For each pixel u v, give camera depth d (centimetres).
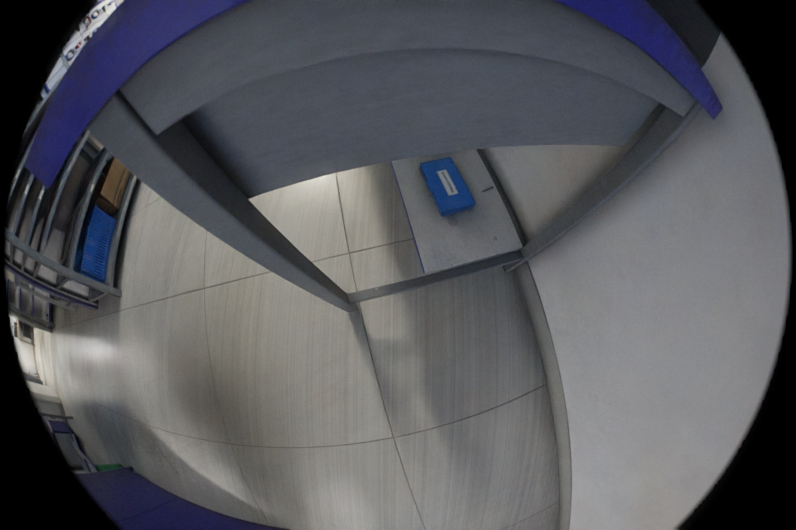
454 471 53.9
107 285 59.9
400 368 66.2
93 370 50.2
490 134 18.7
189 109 6.9
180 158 9.2
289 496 48.2
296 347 67.7
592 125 18.3
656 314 24.6
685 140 13.4
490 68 12.1
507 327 69.9
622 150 26.6
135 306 68.8
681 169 15.9
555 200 49.2
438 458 55.9
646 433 20.5
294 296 73.1
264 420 58.7
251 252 20.7
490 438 57.7
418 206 65.6
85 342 55.2
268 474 51.1
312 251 78.3
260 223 19.8
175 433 51.2
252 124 12.2
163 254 77.8
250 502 44.5
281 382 63.7
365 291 59.4
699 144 11.0
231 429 56.0
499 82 13.3
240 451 53.3
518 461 53.6
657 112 16.5
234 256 77.6
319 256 77.7
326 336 69.2
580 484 36.2
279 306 71.9
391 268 76.4
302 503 47.5
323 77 10.9
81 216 42.5
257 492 47.1
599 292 39.9
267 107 11.5
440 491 51.1
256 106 11.1
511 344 68.0
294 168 17.4
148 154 7.1
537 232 59.7
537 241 54.4
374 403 62.5
